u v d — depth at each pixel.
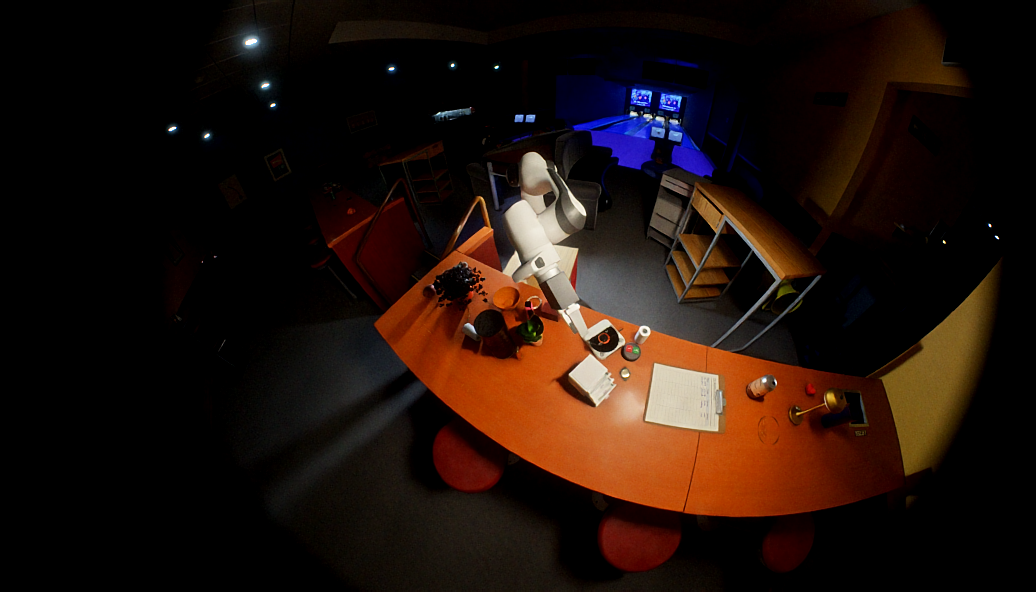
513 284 0.955
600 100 13.727
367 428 0.822
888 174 0.605
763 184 2.027
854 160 0.800
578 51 4.970
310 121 2.781
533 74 8.059
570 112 10.201
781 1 0.881
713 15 1.907
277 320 1.114
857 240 1.033
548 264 0.433
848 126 0.814
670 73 4.452
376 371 1.225
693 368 0.642
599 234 2.506
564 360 0.684
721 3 1.502
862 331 0.967
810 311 1.490
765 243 0.861
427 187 2.976
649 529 0.324
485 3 2.110
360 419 0.851
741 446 0.381
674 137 3.513
